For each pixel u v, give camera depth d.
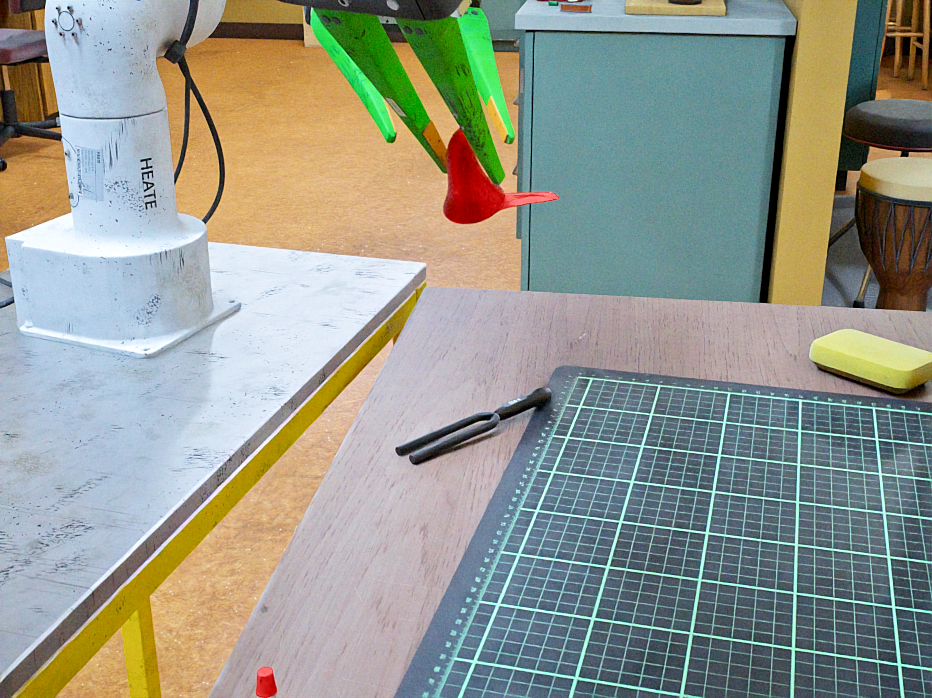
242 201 4.345
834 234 3.978
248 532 2.283
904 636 0.618
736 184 2.564
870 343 0.921
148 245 0.942
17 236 0.966
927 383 0.910
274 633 0.624
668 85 2.506
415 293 1.124
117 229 0.936
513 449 0.811
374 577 0.671
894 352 0.903
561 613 0.635
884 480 0.767
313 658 0.605
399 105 0.602
